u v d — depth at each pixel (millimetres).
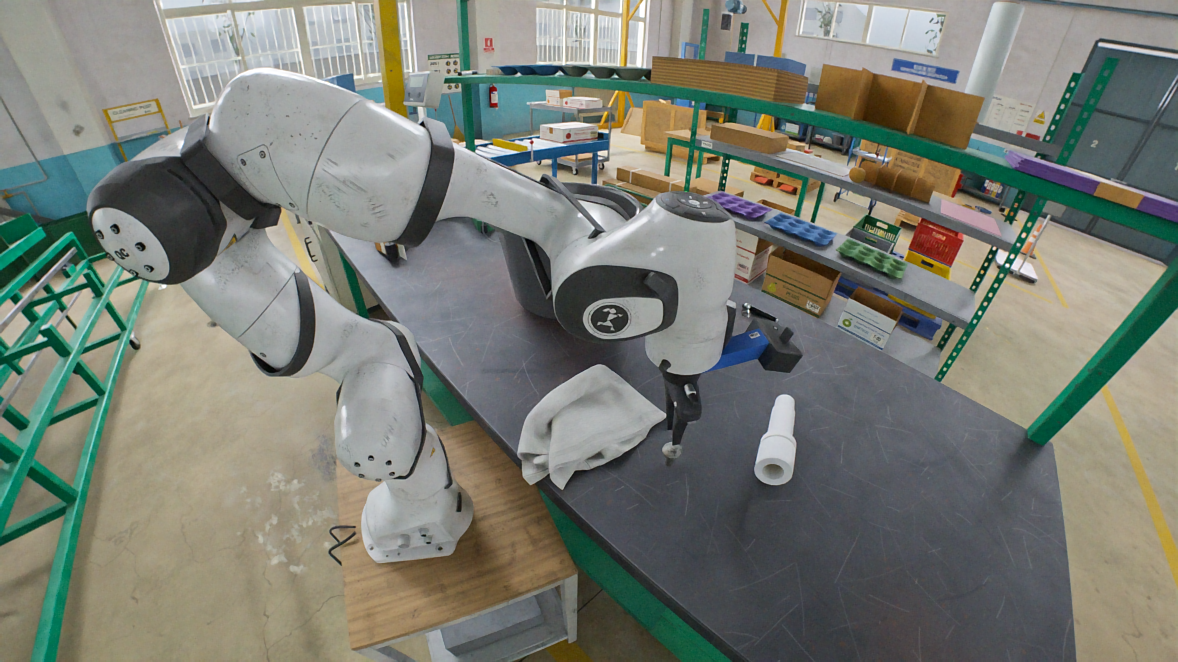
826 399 726
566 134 3059
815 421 680
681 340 390
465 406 730
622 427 661
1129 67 4163
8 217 2646
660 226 328
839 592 424
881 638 368
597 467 607
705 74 701
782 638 386
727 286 359
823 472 588
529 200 399
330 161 235
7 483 727
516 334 875
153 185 193
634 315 345
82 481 1027
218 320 324
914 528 486
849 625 387
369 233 282
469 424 881
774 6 8321
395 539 601
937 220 1431
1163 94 3944
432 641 872
